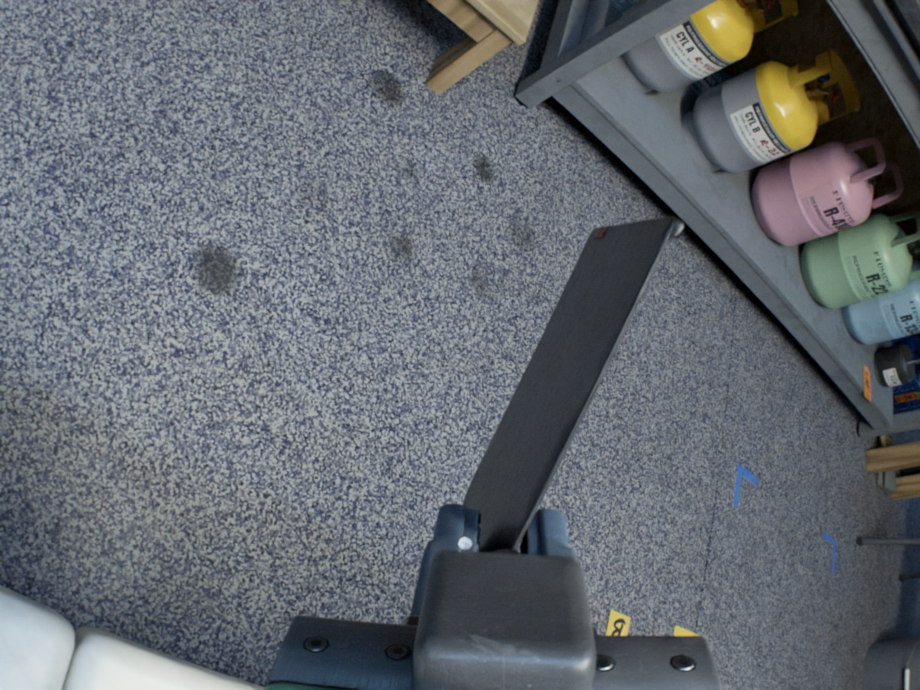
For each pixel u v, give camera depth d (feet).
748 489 6.485
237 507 3.541
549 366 0.728
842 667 7.303
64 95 3.319
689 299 6.425
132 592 3.127
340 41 4.517
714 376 6.446
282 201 4.036
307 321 3.996
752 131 5.414
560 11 5.559
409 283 4.485
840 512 7.762
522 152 5.391
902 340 9.208
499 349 4.843
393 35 4.818
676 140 5.859
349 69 4.518
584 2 5.586
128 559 3.150
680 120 5.988
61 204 3.242
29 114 3.187
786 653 6.504
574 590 0.368
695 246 6.686
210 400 3.563
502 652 0.322
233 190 3.856
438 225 4.724
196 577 3.335
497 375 4.787
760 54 6.645
